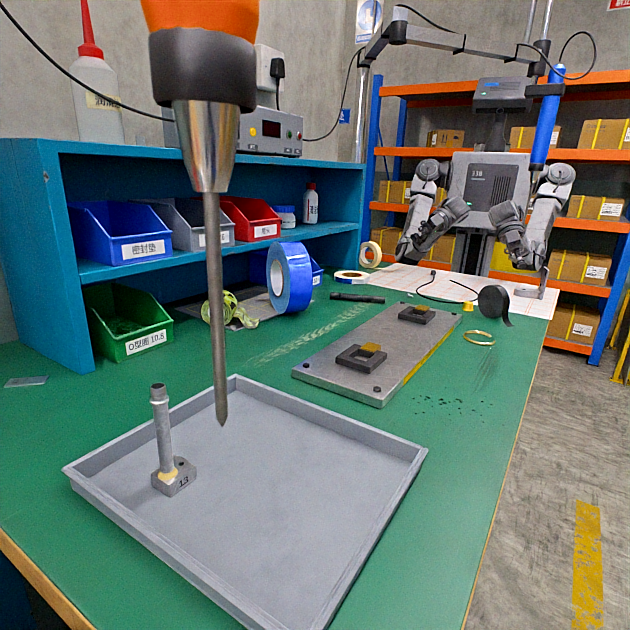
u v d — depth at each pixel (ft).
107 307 2.360
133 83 2.362
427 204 4.977
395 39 2.643
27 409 1.546
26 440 1.377
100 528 1.060
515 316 2.827
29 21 1.889
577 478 5.356
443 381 1.893
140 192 2.435
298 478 1.248
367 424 1.546
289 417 1.551
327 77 3.935
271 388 1.613
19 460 1.285
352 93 11.998
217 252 0.512
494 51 2.894
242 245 2.488
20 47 1.882
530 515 4.734
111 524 1.073
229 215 2.585
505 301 2.638
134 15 2.280
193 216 2.566
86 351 1.791
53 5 1.953
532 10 3.012
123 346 1.925
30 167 1.537
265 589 0.915
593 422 6.617
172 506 1.126
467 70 10.245
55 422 1.477
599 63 8.861
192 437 1.413
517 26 9.454
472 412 1.655
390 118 11.604
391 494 1.201
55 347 1.868
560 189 4.569
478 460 1.376
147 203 2.269
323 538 1.048
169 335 2.144
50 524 1.065
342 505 1.154
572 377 8.100
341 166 3.258
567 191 4.544
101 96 1.779
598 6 8.618
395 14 2.636
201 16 0.383
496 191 4.779
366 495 1.194
